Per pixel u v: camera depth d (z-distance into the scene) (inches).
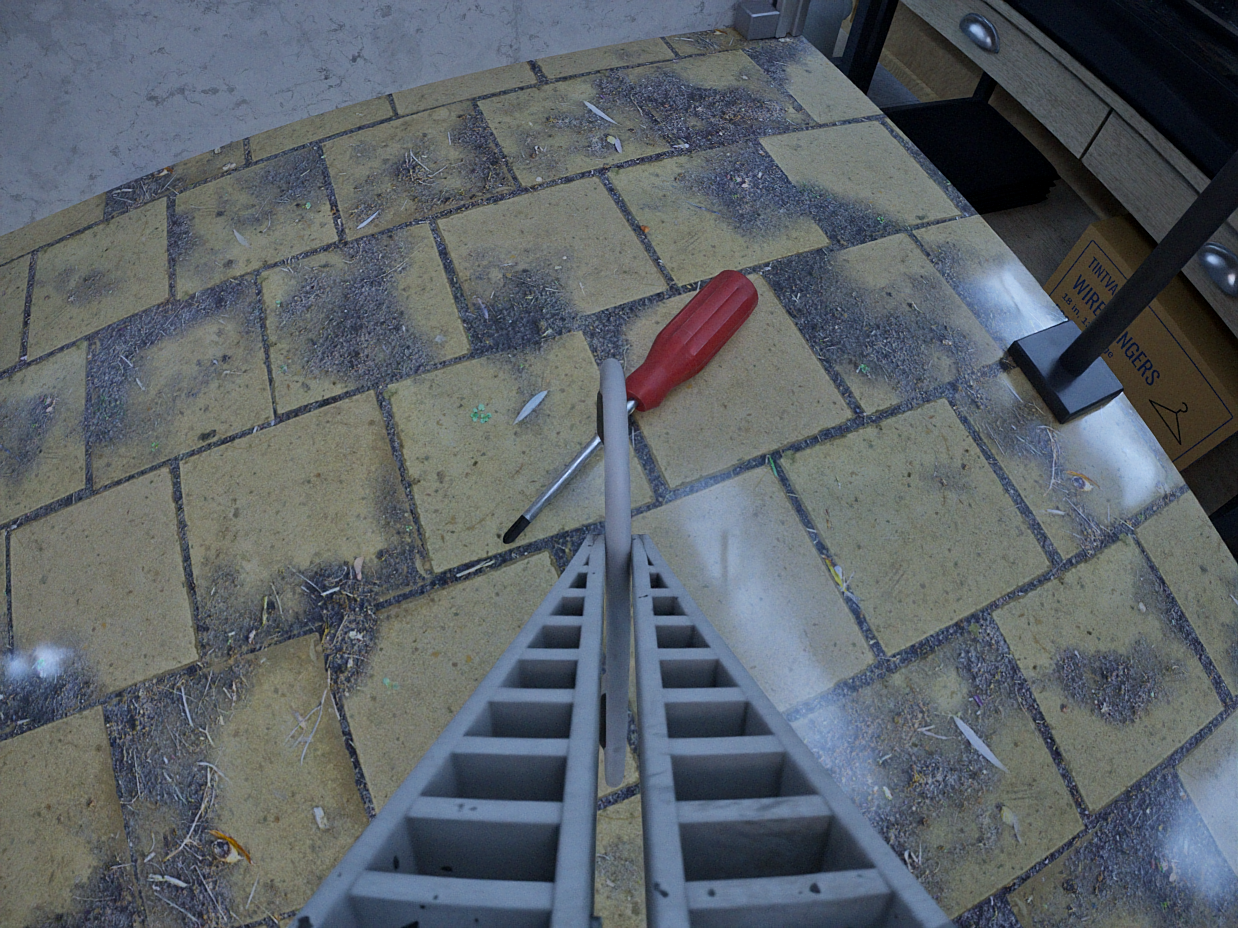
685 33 21.97
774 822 2.69
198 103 16.78
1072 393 14.92
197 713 11.01
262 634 11.82
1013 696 12.01
